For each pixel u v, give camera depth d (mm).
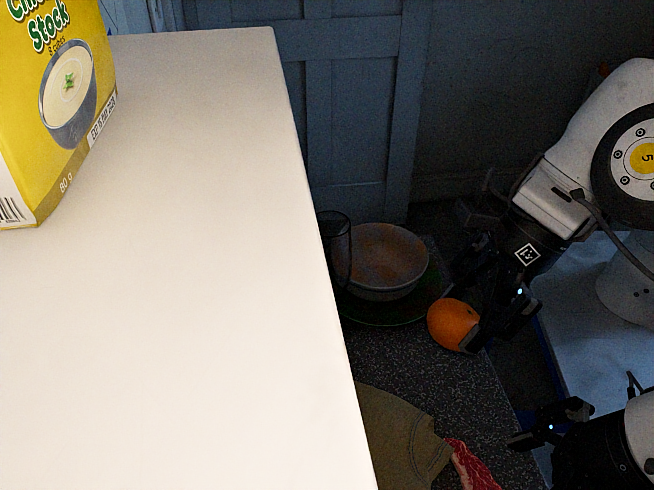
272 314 132
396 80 1966
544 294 998
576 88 2302
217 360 121
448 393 737
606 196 435
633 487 466
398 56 1907
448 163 2458
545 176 540
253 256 147
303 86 1954
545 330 938
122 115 206
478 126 2352
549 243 558
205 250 149
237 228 156
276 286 139
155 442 107
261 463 104
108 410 112
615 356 894
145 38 263
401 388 743
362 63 1923
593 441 492
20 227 154
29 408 112
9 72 137
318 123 2044
